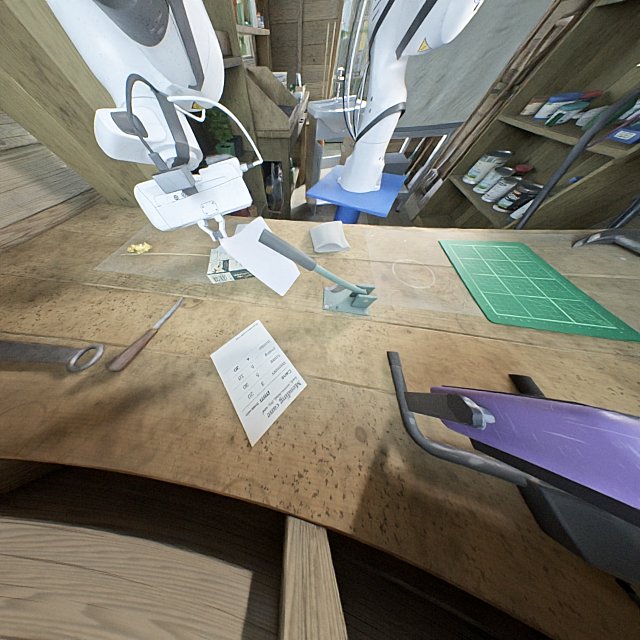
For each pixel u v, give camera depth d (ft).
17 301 1.116
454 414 0.467
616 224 2.196
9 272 1.263
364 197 1.925
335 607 0.403
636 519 0.322
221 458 0.648
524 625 0.669
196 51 0.644
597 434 0.316
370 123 1.541
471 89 3.874
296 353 0.855
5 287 1.184
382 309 0.989
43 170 1.610
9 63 1.148
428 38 1.137
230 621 0.476
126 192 1.767
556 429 0.351
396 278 1.124
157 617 0.470
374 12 1.307
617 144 2.467
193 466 0.641
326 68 6.331
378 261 1.230
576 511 0.540
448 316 0.951
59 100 1.232
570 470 0.341
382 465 0.624
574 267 1.124
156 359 0.867
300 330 0.928
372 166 1.791
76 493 0.757
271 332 0.927
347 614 0.533
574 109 2.956
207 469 0.634
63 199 1.717
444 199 5.199
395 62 1.375
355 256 1.265
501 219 3.406
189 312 1.023
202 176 0.900
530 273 1.096
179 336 0.934
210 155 3.039
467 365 0.806
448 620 0.597
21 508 0.699
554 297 0.994
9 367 0.887
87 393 0.798
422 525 0.559
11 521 0.658
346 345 0.871
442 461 0.631
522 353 0.836
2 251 1.465
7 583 0.521
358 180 1.907
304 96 5.324
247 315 0.996
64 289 1.161
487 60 3.604
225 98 2.866
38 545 0.592
